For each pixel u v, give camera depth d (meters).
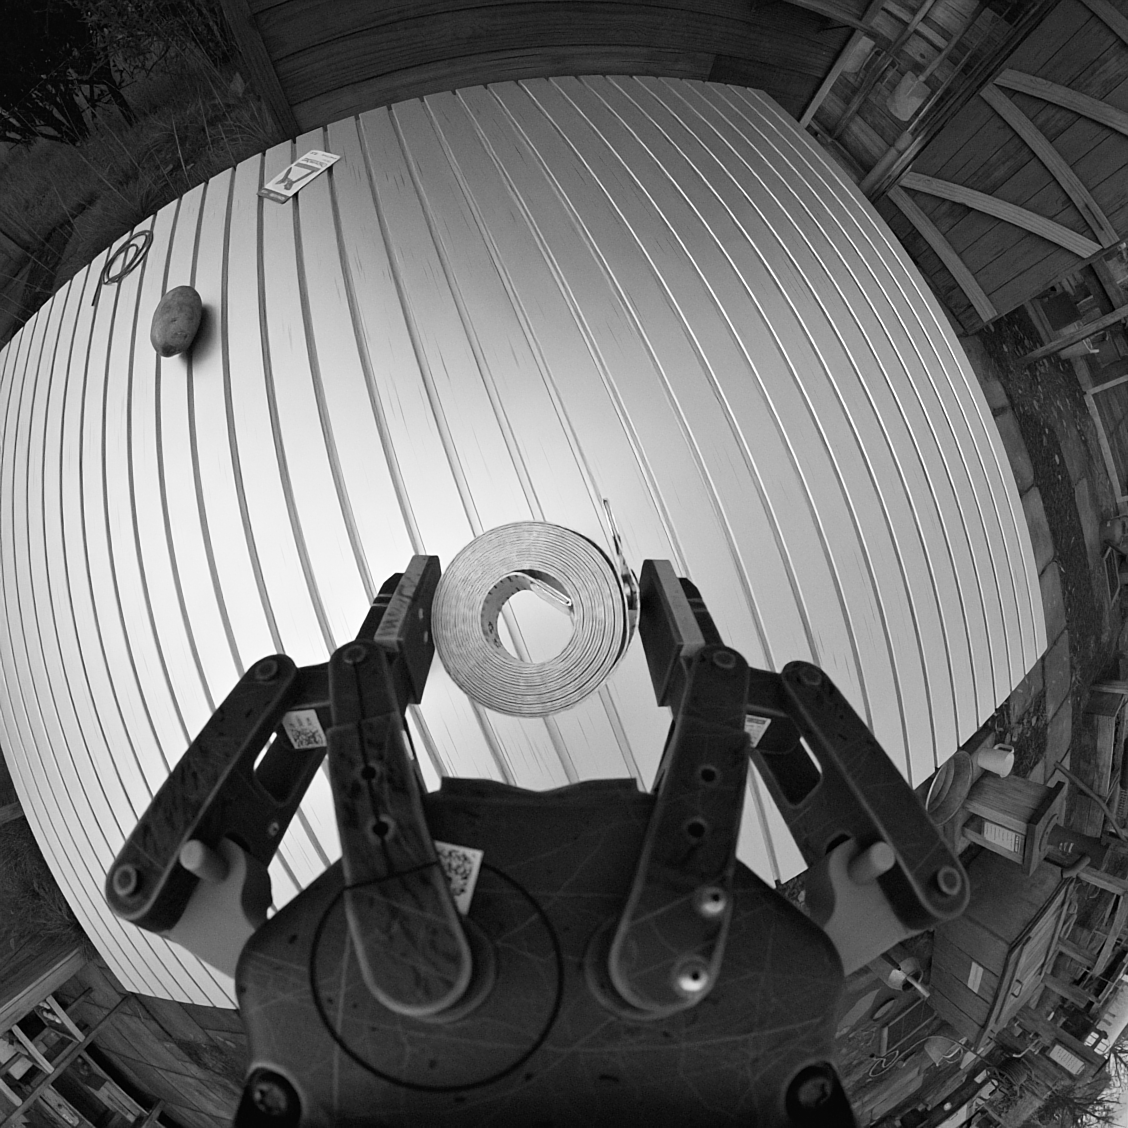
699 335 0.420
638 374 0.408
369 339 0.384
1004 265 1.053
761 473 0.413
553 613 0.382
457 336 0.393
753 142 0.473
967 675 0.429
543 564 0.109
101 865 0.292
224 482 0.359
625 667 0.385
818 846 0.062
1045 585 1.440
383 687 0.072
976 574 0.446
